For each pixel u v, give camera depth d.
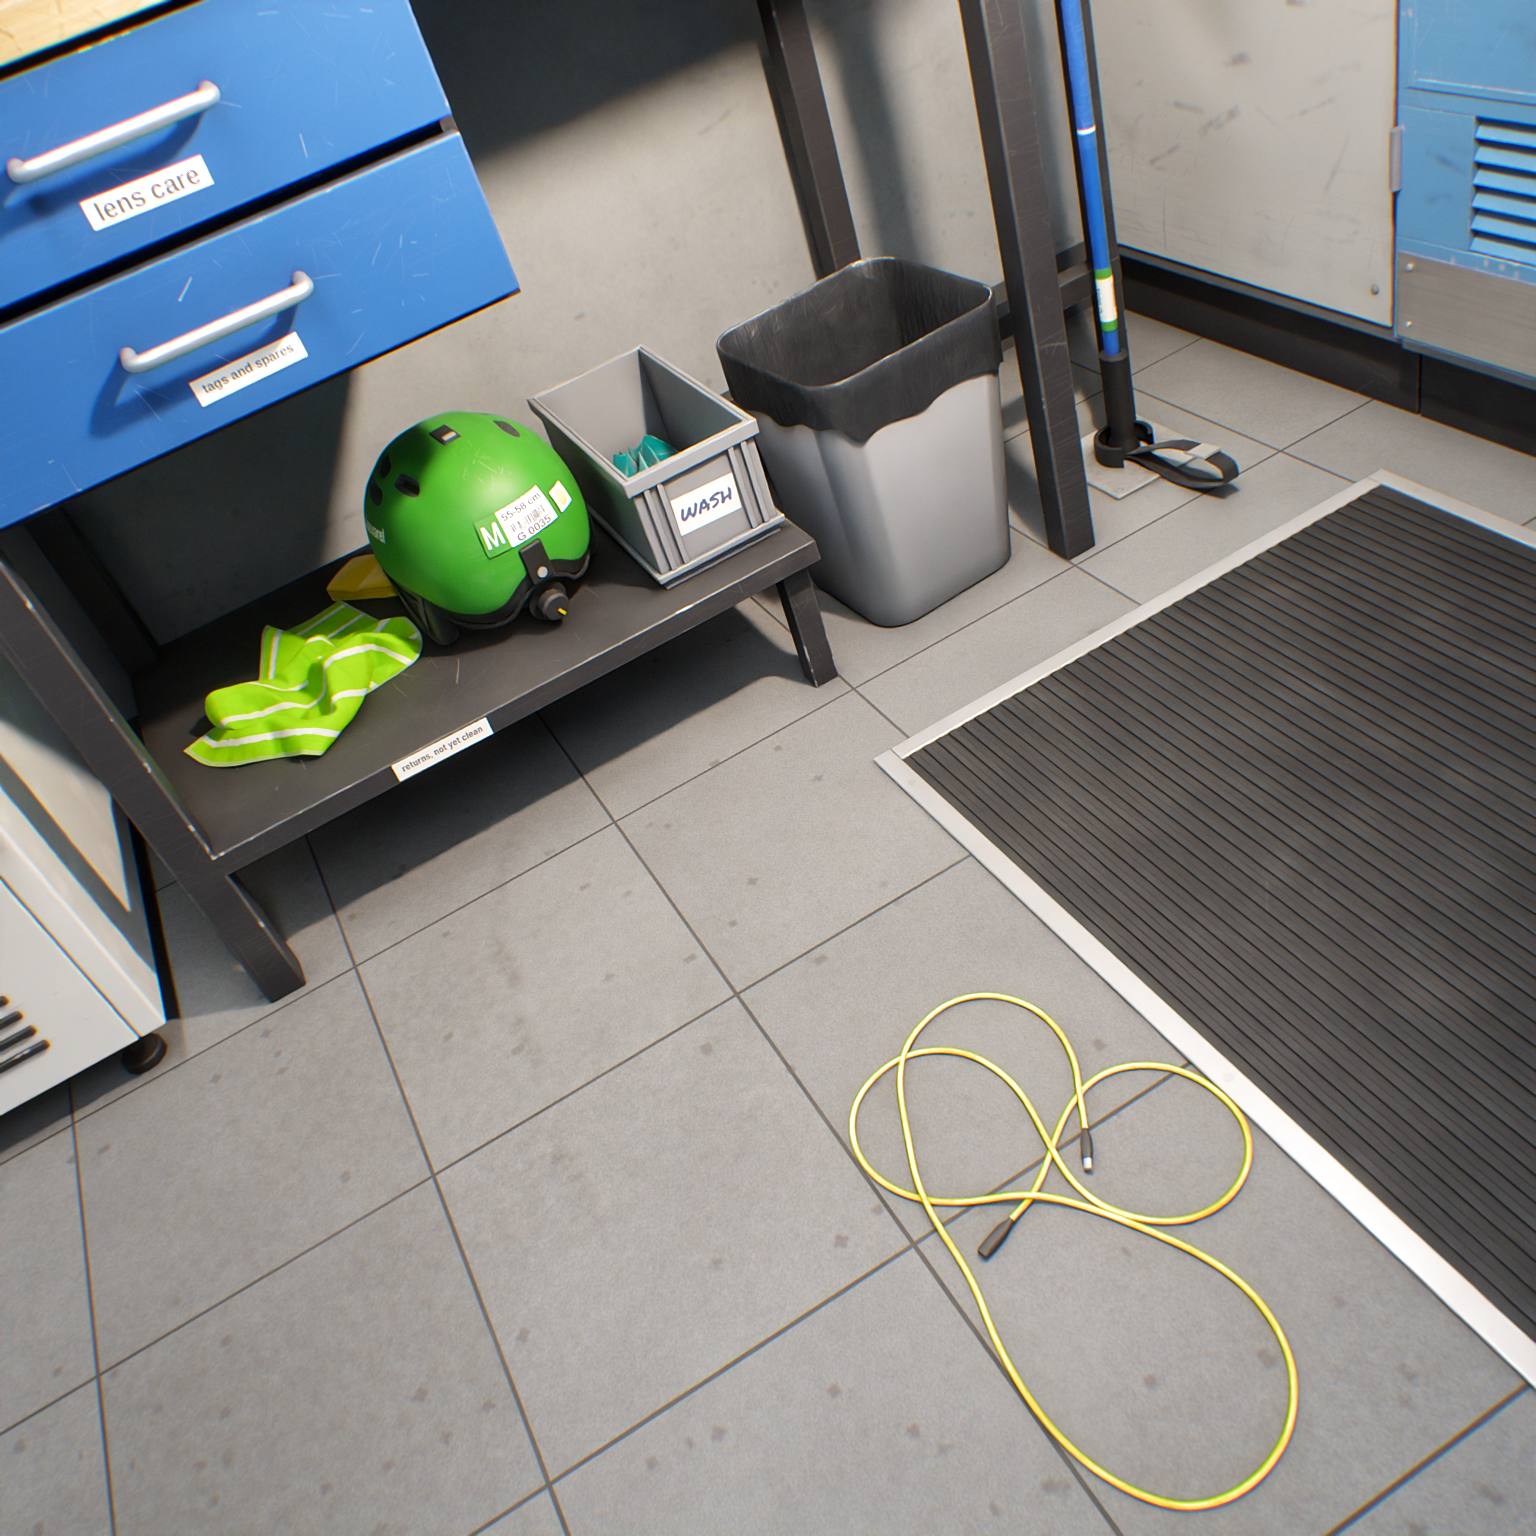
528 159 1.611
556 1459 0.965
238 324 1.031
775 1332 0.991
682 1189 1.102
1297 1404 0.861
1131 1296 0.940
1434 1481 0.810
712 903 1.336
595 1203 1.115
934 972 1.198
